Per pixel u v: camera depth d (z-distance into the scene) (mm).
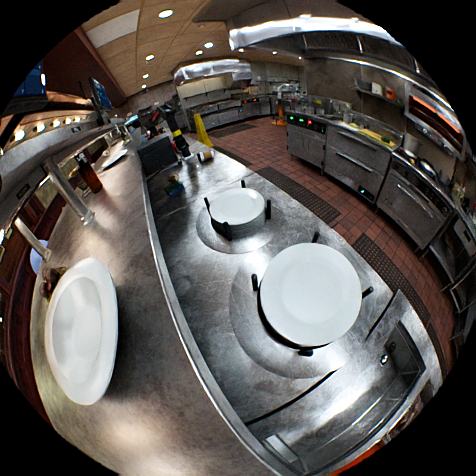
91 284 209
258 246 514
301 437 192
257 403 239
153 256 273
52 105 211
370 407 164
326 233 493
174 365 156
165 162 612
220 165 917
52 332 144
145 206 385
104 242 334
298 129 1964
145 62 1556
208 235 581
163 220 693
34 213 1127
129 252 292
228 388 276
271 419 200
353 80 1029
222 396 144
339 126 1316
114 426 72
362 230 1448
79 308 212
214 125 4619
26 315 530
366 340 260
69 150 376
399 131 891
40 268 362
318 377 246
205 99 4444
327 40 594
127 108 4513
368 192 1465
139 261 272
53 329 150
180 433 87
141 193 438
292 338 284
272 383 267
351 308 286
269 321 319
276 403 229
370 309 304
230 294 433
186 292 462
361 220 1532
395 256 1136
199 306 428
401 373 180
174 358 162
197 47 1627
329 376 240
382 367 261
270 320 320
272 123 4421
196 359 169
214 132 4584
